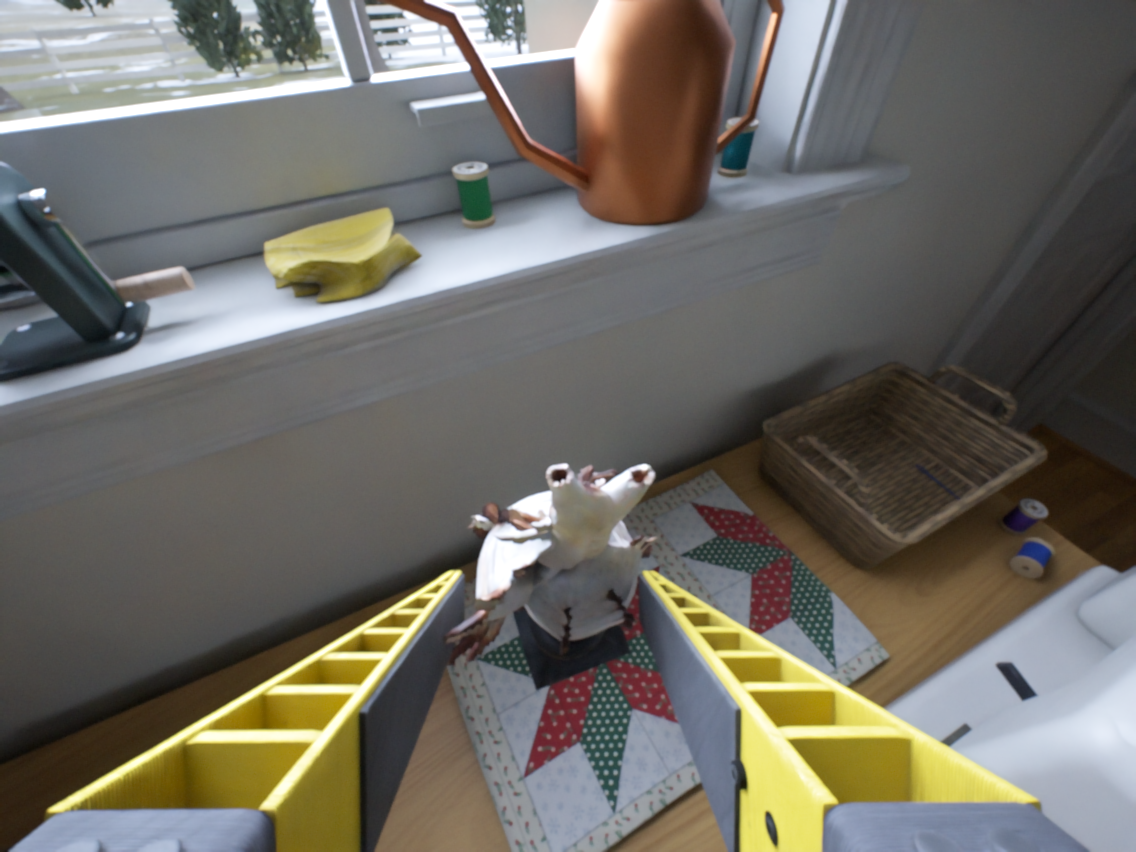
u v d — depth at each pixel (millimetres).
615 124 333
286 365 352
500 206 423
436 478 524
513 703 480
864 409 723
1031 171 633
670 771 434
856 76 401
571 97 402
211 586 484
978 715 399
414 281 332
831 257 569
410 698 91
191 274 356
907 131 486
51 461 325
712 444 753
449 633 119
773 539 595
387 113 355
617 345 509
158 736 482
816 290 600
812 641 509
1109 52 541
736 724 70
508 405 497
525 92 385
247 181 345
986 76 483
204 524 429
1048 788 240
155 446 350
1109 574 479
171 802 59
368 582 597
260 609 541
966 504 511
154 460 359
